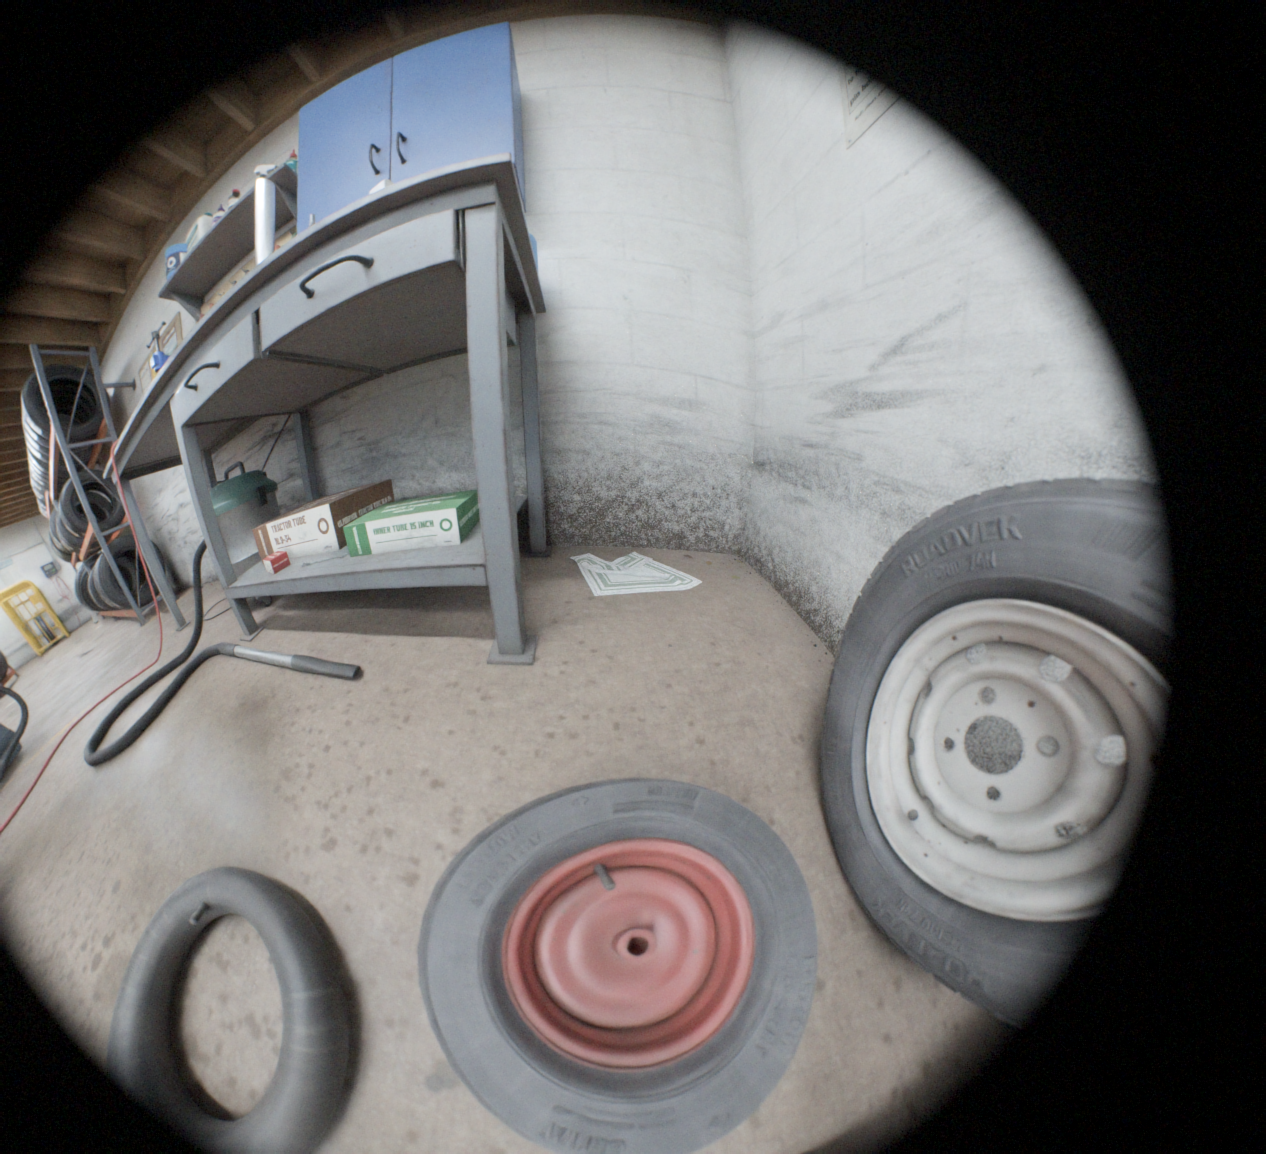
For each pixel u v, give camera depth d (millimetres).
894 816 126
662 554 1030
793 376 463
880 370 200
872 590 203
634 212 330
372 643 653
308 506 688
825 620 550
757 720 419
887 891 85
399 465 957
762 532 851
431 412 844
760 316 465
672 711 466
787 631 619
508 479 418
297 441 790
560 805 256
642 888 202
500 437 379
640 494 970
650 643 620
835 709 260
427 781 373
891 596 172
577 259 482
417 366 737
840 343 259
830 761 248
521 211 178
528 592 821
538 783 377
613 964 139
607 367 728
